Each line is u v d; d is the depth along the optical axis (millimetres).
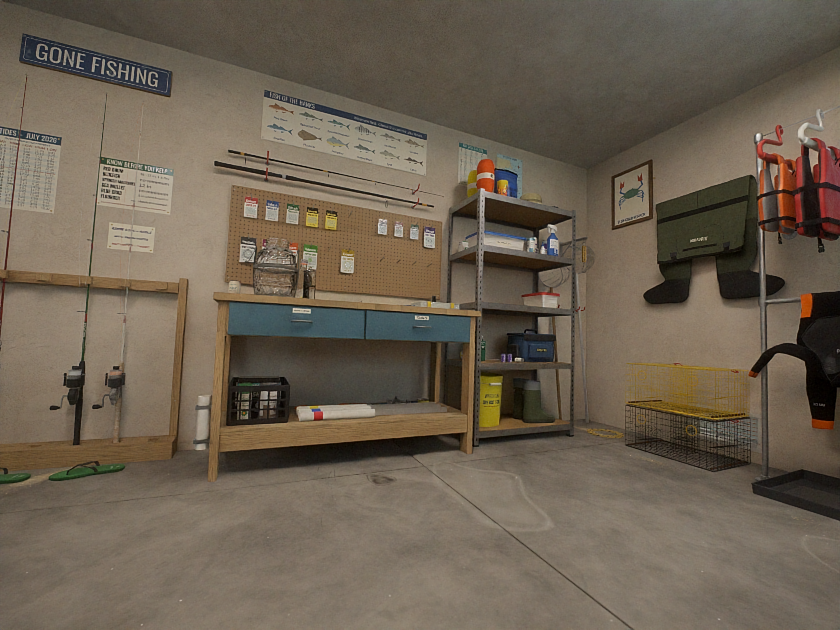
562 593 1032
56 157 1962
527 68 2292
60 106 1977
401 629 885
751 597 1027
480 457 2227
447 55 2211
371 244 2650
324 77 2438
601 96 2525
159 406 2115
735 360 2390
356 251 2603
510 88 2483
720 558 1220
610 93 2490
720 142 2534
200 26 2044
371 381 2637
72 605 909
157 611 907
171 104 2195
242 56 2267
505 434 2548
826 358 1752
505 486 1793
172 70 2203
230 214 2283
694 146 2691
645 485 1855
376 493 1663
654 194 2958
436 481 1829
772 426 2194
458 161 3000
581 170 3576
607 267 3331
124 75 2087
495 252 2713
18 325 1876
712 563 1190
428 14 1929
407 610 949
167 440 2019
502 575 1106
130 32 2093
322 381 2497
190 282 2203
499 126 2936
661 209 2785
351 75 2411
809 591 1054
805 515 1549
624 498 1690
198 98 2255
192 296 2205
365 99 2656
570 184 3508
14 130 1894
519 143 3179
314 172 2529
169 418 2133
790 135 2183
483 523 1422
